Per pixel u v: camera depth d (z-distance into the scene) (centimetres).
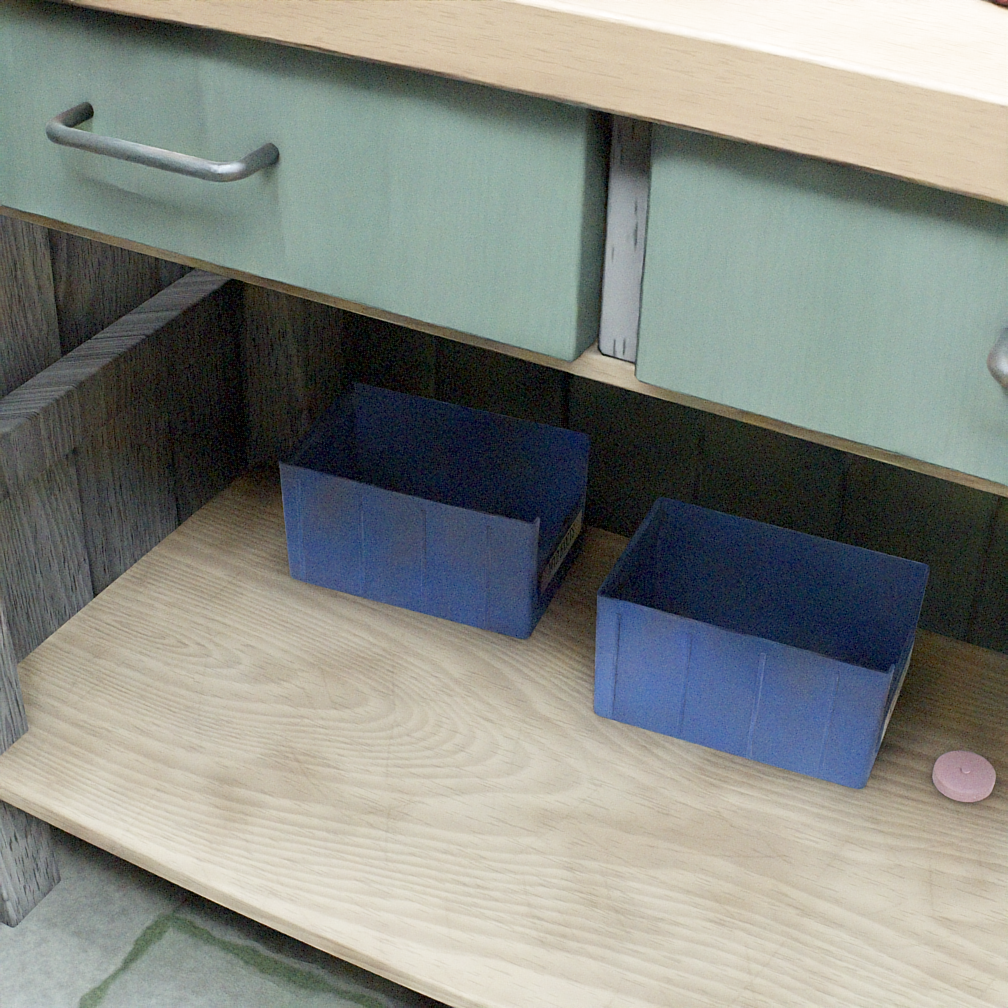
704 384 77.8
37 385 140.5
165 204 86.6
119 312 151.5
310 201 82.4
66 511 151.7
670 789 130.1
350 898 118.3
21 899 134.7
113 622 142.7
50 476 148.1
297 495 143.7
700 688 131.2
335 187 81.4
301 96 79.6
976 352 71.1
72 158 87.9
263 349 158.1
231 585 148.3
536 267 78.6
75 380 141.6
